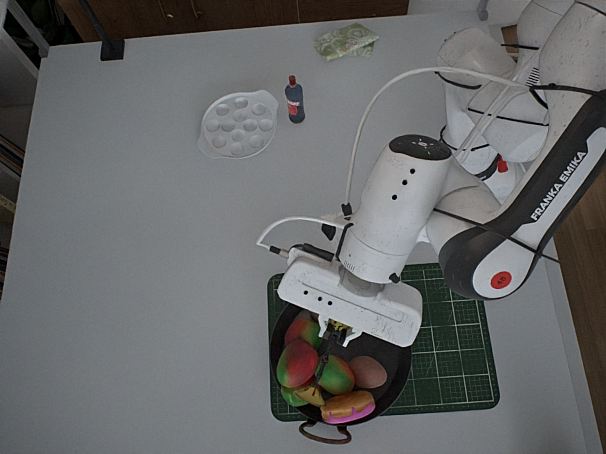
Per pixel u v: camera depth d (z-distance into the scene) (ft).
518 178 3.709
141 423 3.271
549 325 3.350
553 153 1.625
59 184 3.941
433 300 3.446
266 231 2.193
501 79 1.835
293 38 4.324
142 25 5.203
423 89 4.067
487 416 3.171
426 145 1.894
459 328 3.369
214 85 4.194
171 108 4.136
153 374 3.379
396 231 1.949
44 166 4.007
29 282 3.662
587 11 1.634
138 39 4.417
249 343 3.419
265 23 5.318
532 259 1.752
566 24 1.699
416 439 3.147
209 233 3.722
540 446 3.091
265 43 4.321
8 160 4.586
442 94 4.040
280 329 3.368
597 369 5.384
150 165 3.955
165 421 3.268
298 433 3.198
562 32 1.705
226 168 3.908
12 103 5.431
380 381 3.121
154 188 3.881
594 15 1.613
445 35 4.249
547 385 3.216
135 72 4.289
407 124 3.959
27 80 5.100
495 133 2.601
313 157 3.900
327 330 2.385
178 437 3.228
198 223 3.756
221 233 3.717
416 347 3.340
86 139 4.075
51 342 3.495
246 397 3.295
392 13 5.318
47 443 3.256
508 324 3.368
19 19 4.057
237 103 4.090
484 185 2.025
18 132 5.352
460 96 2.736
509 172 3.490
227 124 4.028
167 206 3.820
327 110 4.045
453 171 1.910
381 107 4.028
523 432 3.125
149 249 3.703
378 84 4.108
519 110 2.484
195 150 3.981
